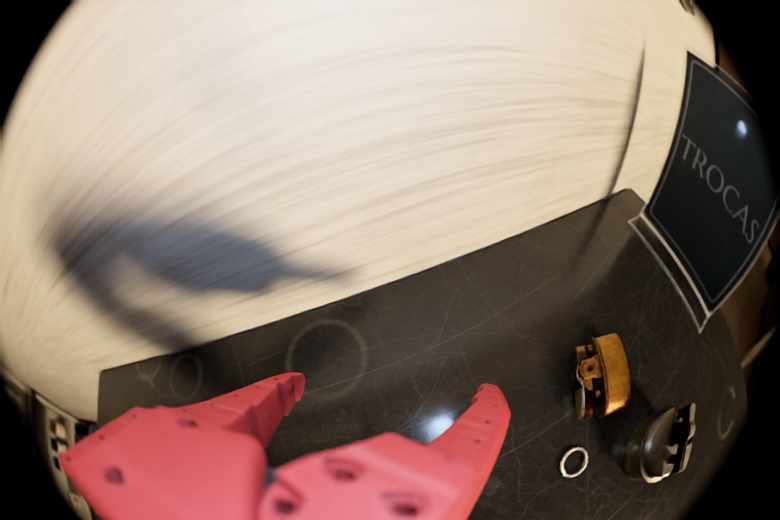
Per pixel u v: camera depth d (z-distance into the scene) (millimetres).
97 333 139
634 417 95
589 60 104
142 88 61
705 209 97
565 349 145
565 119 140
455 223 183
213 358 182
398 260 193
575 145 160
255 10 61
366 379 161
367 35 84
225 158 104
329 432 140
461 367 155
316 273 177
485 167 154
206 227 125
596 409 109
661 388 96
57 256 77
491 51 99
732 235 63
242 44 70
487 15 83
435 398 146
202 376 171
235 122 94
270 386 78
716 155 64
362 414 146
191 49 61
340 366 169
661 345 116
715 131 54
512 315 170
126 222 99
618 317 146
